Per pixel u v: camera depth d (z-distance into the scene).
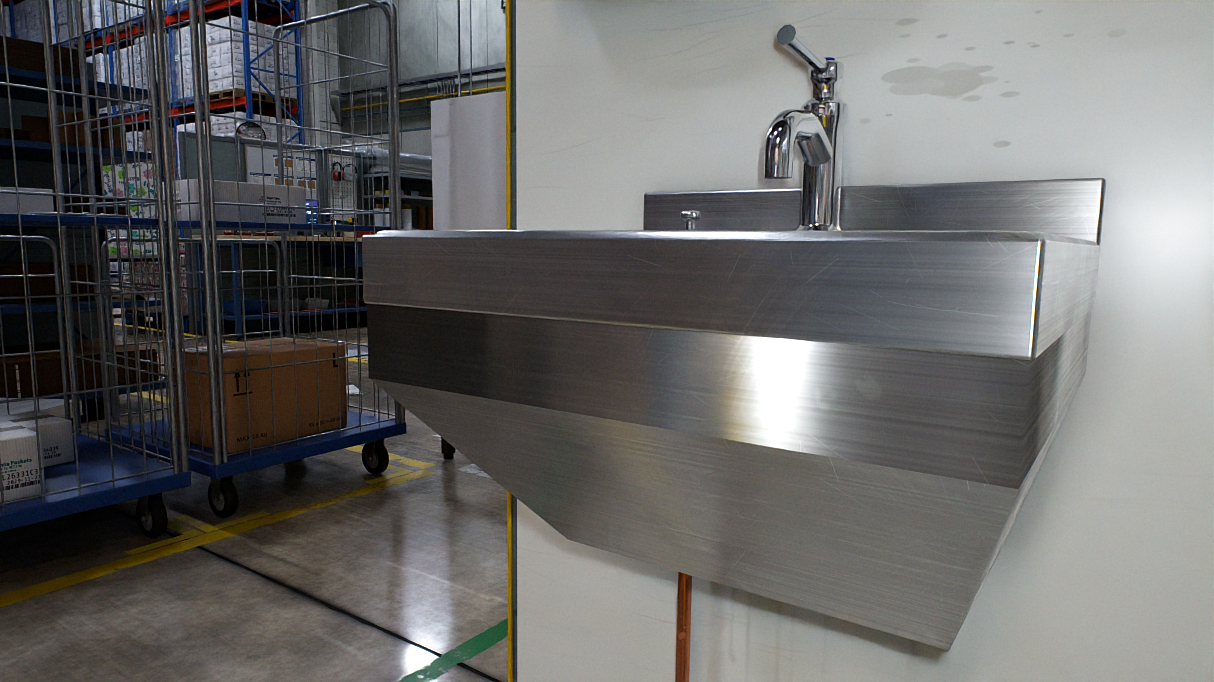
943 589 0.408
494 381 0.458
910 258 0.314
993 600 0.649
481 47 17.437
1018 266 0.292
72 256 4.191
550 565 0.934
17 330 4.016
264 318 7.573
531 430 0.475
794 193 0.697
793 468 0.368
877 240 0.321
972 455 0.310
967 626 0.664
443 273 0.471
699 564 0.551
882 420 0.329
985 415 0.306
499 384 0.456
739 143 0.741
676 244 0.376
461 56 17.814
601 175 0.836
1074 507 0.609
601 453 0.457
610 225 0.836
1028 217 0.593
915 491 0.337
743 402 0.366
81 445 2.492
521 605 0.968
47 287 3.630
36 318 4.080
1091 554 0.605
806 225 0.640
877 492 0.352
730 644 0.800
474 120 2.819
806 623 0.749
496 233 0.445
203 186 2.197
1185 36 0.542
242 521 2.388
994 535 0.339
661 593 0.844
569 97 0.851
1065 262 0.362
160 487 2.168
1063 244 0.347
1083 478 0.603
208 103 2.192
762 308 0.353
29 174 4.003
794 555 0.459
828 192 0.631
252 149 7.320
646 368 0.395
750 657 0.788
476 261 0.454
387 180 8.643
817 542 0.428
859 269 0.326
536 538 0.943
